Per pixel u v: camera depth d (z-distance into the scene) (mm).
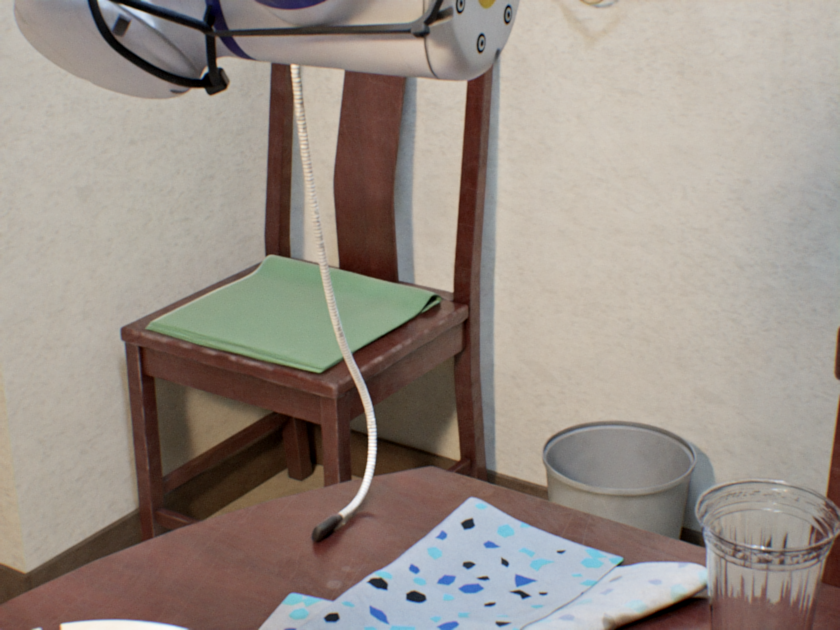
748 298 2397
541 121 2512
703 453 2529
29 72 2300
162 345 2452
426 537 1219
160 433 2701
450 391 2794
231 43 762
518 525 1245
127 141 2497
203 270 2713
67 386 2490
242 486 2905
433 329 2481
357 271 2692
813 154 2265
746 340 2421
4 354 2366
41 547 2511
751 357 2425
